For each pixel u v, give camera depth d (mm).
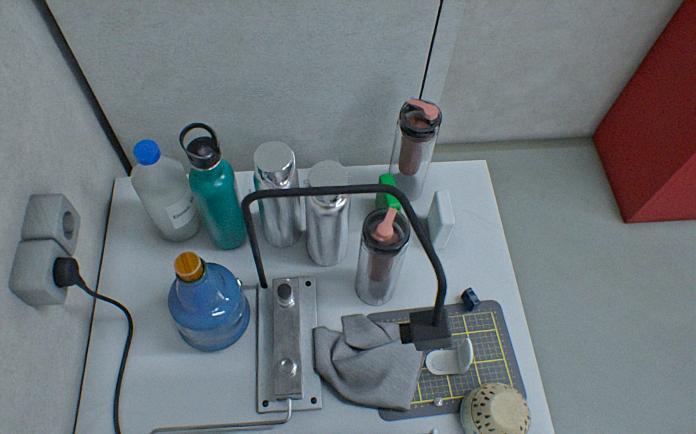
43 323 760
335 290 947
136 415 843
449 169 1075
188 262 735
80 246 897
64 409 811
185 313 802
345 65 913
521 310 931
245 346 898
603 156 2175
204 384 867
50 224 718
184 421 839
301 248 987
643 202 1925
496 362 883
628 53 1863
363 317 910
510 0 1643
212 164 779
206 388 864
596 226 2046
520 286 1925
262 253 982
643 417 1708
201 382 868
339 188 687
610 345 1821
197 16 809
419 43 881
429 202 1037
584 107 2095
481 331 909
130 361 885
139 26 819
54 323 793
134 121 1001
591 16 1714
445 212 916
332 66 913
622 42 1817
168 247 987
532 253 1989
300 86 949
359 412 847
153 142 826
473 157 2202
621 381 1762
